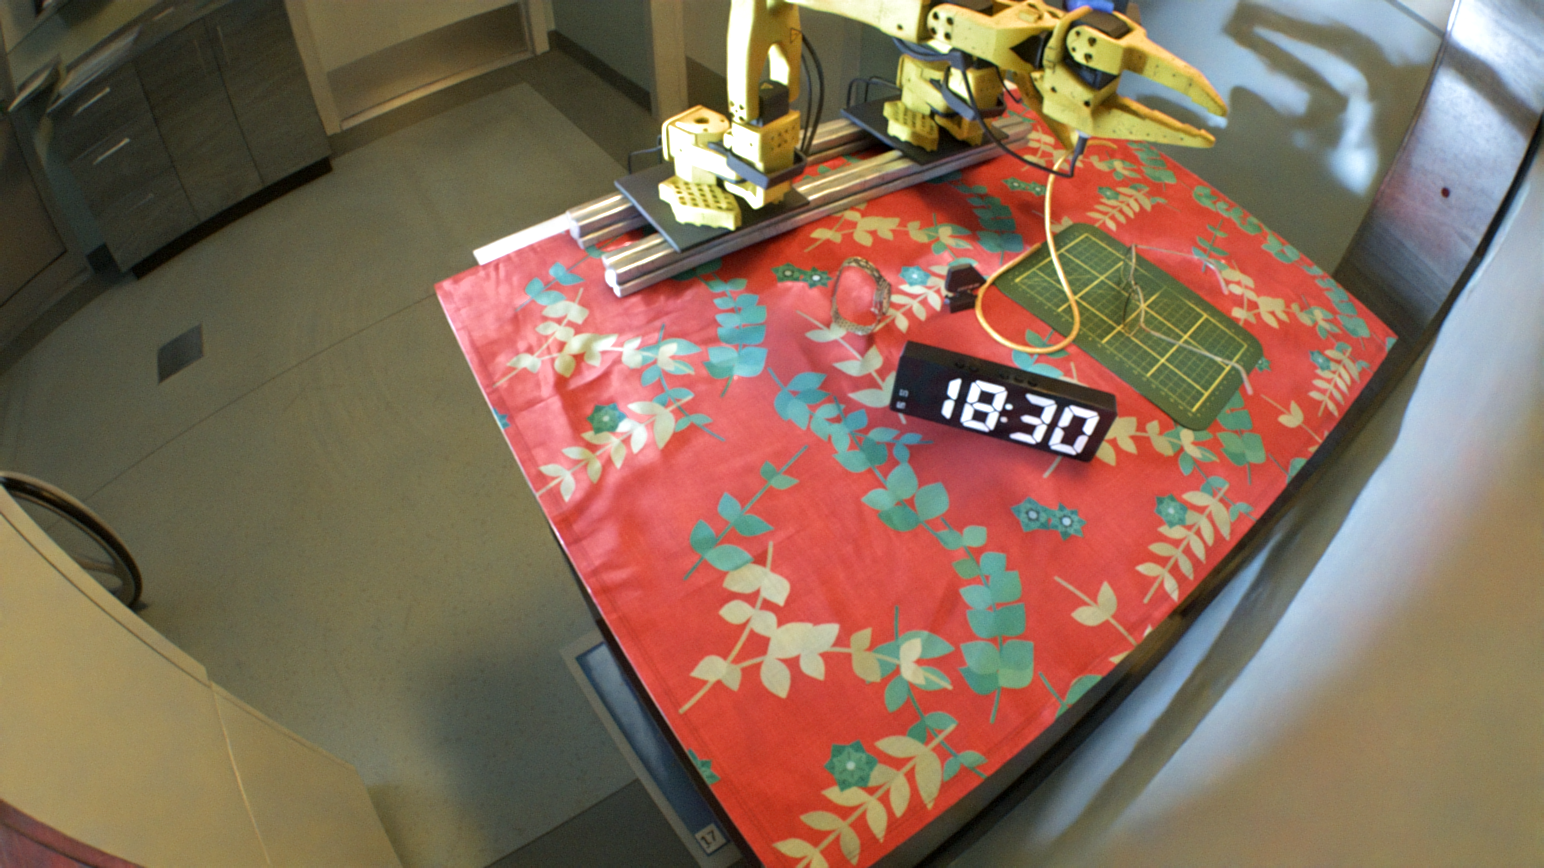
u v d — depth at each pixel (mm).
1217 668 544
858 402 559
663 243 634
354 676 1273
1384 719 166
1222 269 691
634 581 462
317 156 2291
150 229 1947
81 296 2039
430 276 2018
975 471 522
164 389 1728
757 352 589
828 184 690
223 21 1683
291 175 2319
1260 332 633
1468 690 124
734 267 654
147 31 1589
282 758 831
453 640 1342
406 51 2690
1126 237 712
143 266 2056
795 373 576
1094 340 608
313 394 1726
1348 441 1721
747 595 458
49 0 1118
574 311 615
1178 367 593
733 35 486
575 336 596
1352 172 806
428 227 2173
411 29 2633
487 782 1172
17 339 1897
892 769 391
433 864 1063
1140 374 585
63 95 1371
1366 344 635
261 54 1872
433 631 1350
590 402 552
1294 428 557
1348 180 818
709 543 481
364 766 1161
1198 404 567
